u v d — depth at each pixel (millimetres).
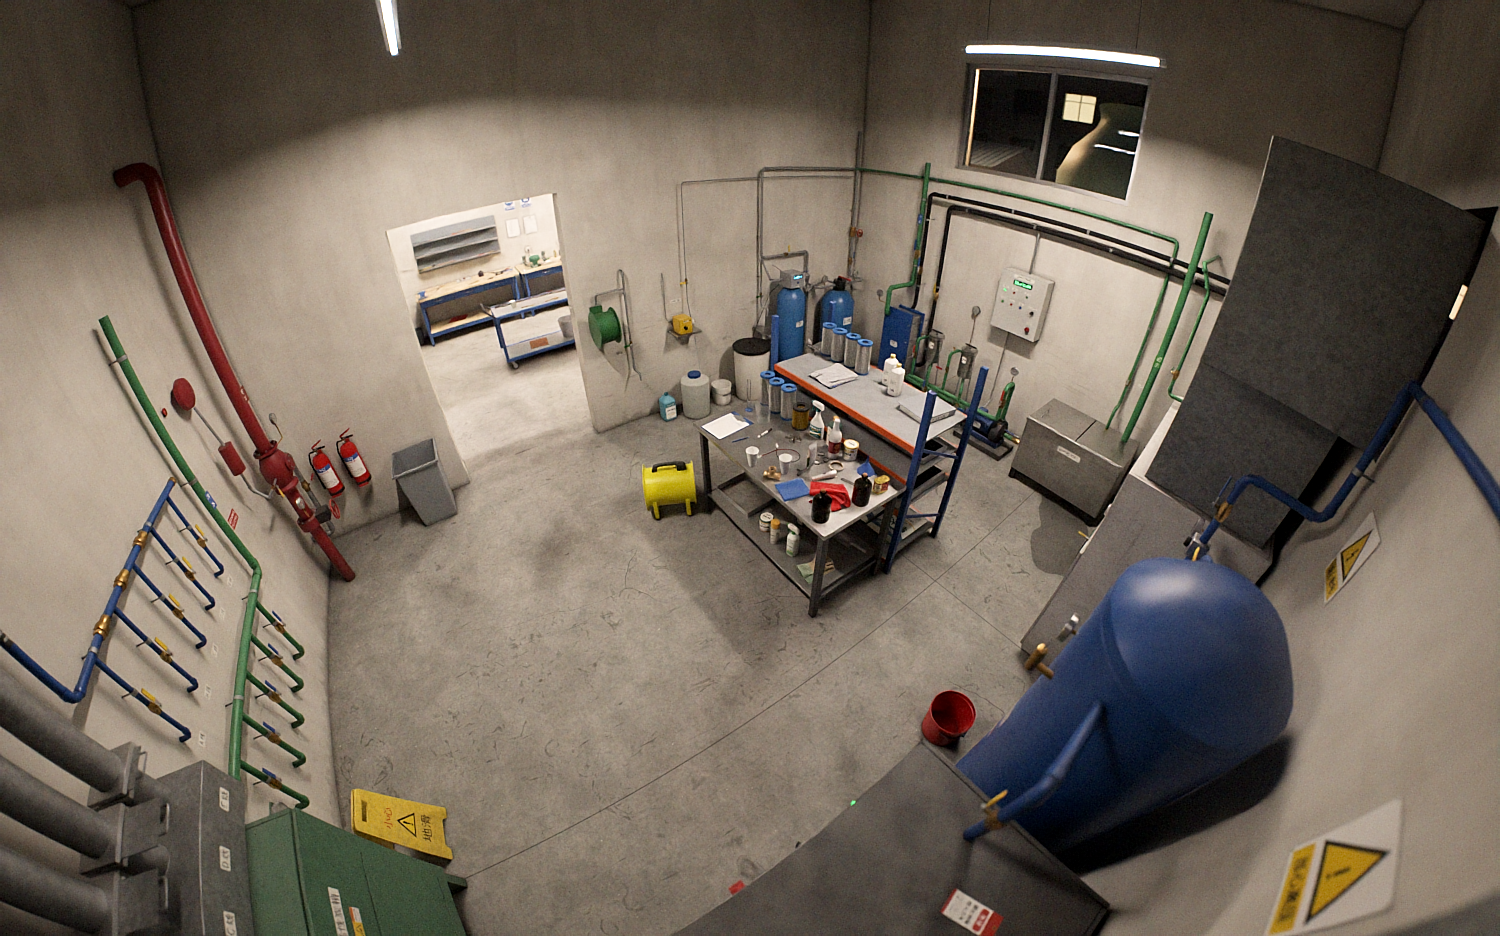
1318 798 428
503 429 4841
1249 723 611
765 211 4655
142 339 1284
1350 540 824
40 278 573
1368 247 715
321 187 2226
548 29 2594
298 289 2431
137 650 864
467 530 3594
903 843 1013
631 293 4247
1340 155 1521
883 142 4685
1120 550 1979
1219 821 684
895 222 5041
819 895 913
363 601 2895
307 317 2561
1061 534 3634
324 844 859
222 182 1730
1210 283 2696
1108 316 3530
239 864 613
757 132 4108
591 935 1485
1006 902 845
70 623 581
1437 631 342
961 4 3221
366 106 2150
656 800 2073
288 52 1608
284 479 2371
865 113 4684
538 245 7743
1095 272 3480
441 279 6935
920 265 4837
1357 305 802
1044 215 3651
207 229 1790
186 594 1286
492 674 2584
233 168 1742
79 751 351
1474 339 421
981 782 1385
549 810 1965
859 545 3323
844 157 4862
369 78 2058
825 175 4848
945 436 4816
